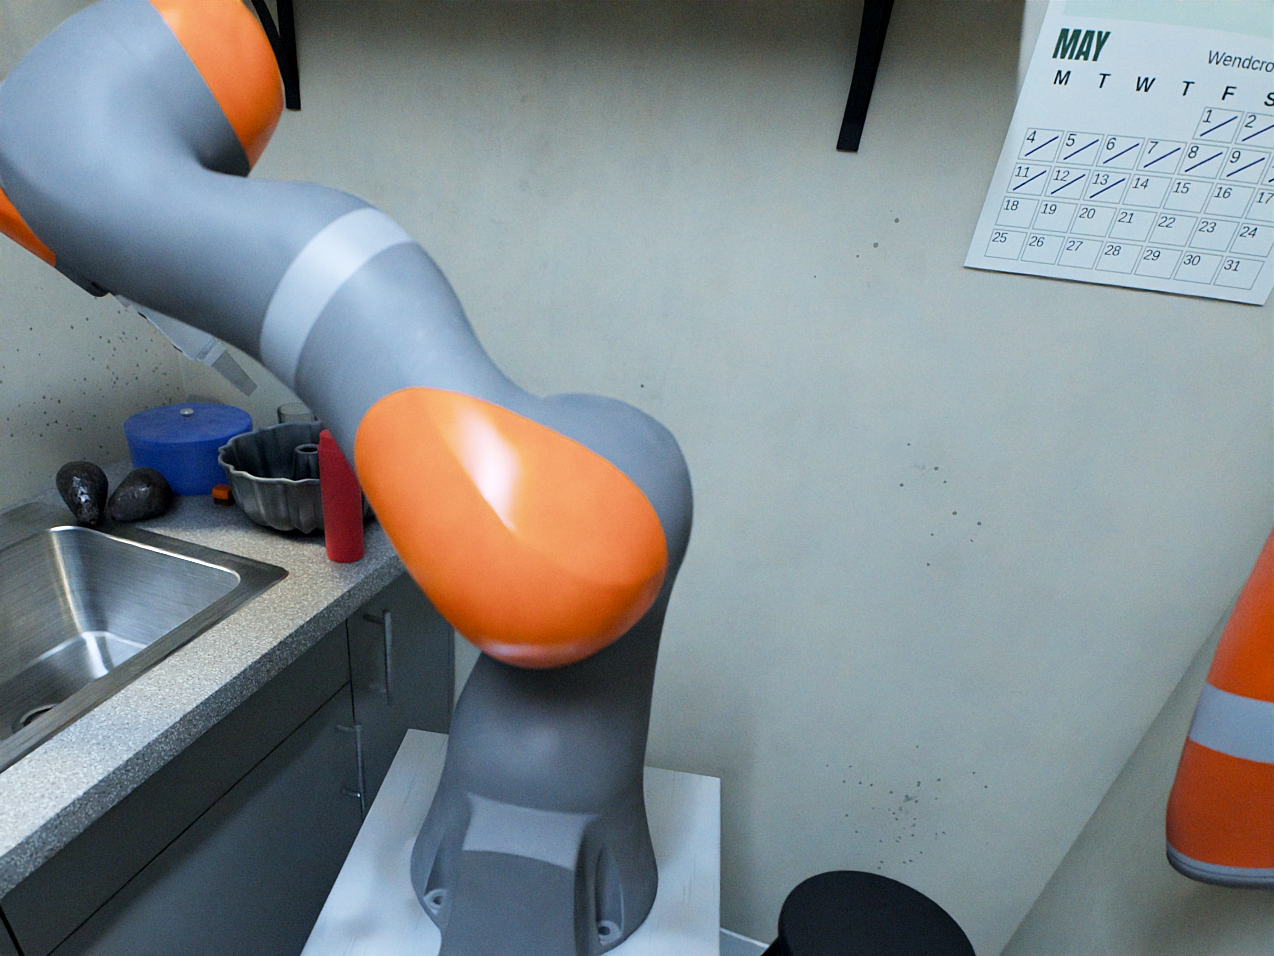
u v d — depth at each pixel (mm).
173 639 1007
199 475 1323
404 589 1354
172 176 544
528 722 670
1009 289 961
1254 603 597
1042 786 1279
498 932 704
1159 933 955
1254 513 979
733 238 1050
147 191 540
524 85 1052
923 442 1088
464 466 508
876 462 1126
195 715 915
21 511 1270
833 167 967
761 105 963
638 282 1126
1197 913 889
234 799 1100
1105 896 1130
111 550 1231
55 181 542
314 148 1206
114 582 1263
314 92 1162
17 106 538
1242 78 784
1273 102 783
